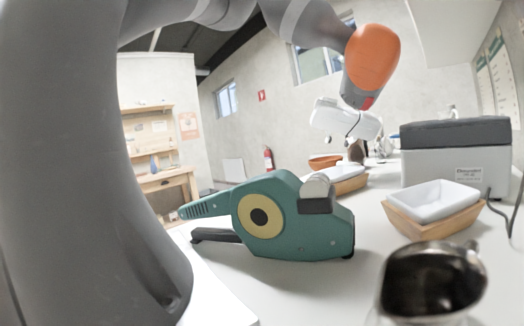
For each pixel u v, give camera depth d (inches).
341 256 7.35
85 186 3.97
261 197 8.27
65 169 3.44
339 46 17.31
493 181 6.81
